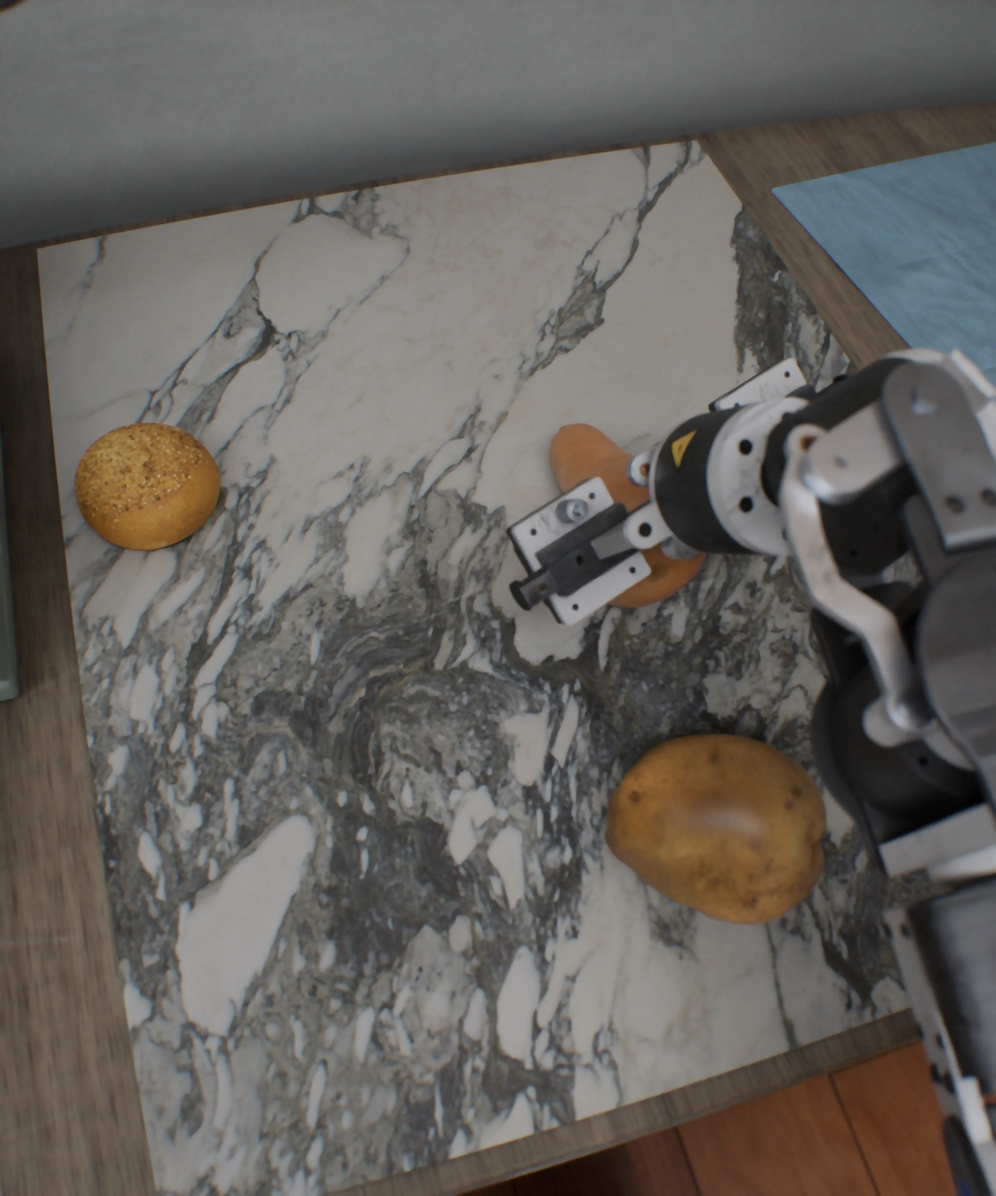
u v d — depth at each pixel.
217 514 0.578
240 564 0.561
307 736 0.510
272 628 0.541
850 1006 0.446
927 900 0.284
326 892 0.469
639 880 0.475
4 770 0.498
